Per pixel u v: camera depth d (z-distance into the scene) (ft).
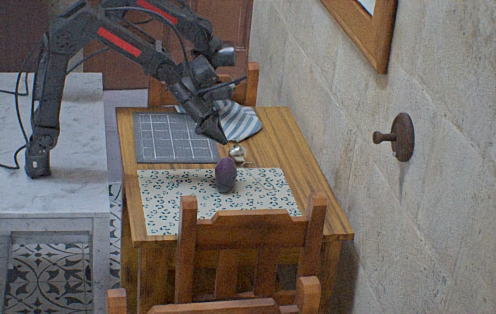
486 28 4.659
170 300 7.381
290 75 8.812
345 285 7.140
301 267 6.581
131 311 9.145
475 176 4.827
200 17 7.718
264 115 8.393
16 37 12.492
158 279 6.622
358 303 6.818
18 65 12.707
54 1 13.698
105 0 7.536
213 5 13.572
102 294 6.850
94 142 7.432
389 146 6.141
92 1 13.061
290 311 5.231
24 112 7.822
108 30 6.389
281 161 7.603
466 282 4.930
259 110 8.482
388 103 6.150
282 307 5.259
